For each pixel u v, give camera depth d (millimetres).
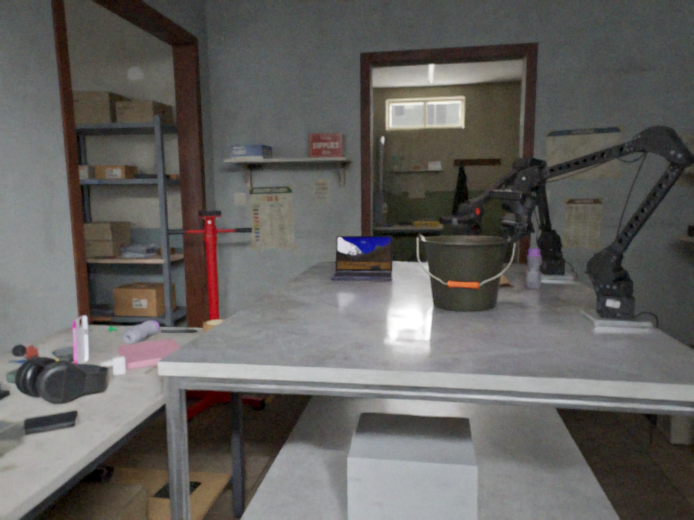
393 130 7043
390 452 1661
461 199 6876
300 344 1415
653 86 3154
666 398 1117
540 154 3293
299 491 1891
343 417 2501
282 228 3601
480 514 1751
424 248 7175
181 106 3355
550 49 3212
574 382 1141
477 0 3239
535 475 1988
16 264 1926
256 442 2759
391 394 1217
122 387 1481
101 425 1241
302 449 2196
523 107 3301
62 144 2155
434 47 3309
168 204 3705
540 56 3225
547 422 2436
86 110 3340
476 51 3264
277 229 3607
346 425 2415
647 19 3117
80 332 1688
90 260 3374
